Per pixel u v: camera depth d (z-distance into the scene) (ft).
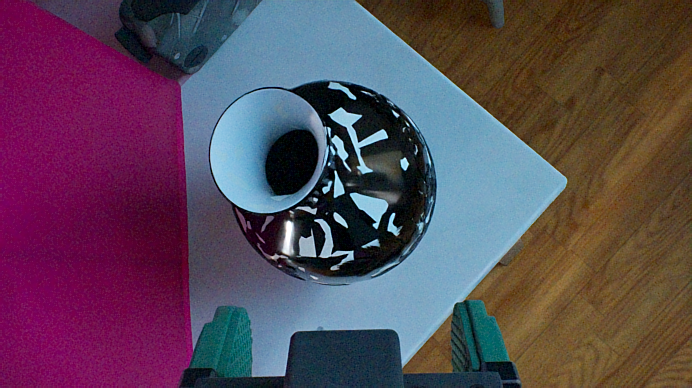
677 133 3.763
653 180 3.766
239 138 1.028
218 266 1.685
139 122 1.550
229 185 0.998
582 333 3.768
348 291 1.600
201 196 1.716
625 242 3.766
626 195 3.791
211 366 0.795
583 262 3.807
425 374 0.738
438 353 3.942
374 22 1.657
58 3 1.880
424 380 0.730
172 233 1.649
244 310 0.922
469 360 0.803
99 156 1.402
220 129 1.003
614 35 3.900
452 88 1.593
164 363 1.543
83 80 1.382
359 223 1.129
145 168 1.555
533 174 1.528
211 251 1.693
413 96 1.614
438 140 1.588
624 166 3.810
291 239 1.148
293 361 0.648
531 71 3.990
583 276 3.799
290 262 1.177
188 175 1.731
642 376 3.673
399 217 1.152
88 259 1.331
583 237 3.821
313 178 0.968
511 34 4.041
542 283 3.847
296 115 1.012
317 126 0.973
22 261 1.148
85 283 1.303
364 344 0.667
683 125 3.760
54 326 1.195
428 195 1.222
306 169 1.521
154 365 1.500
